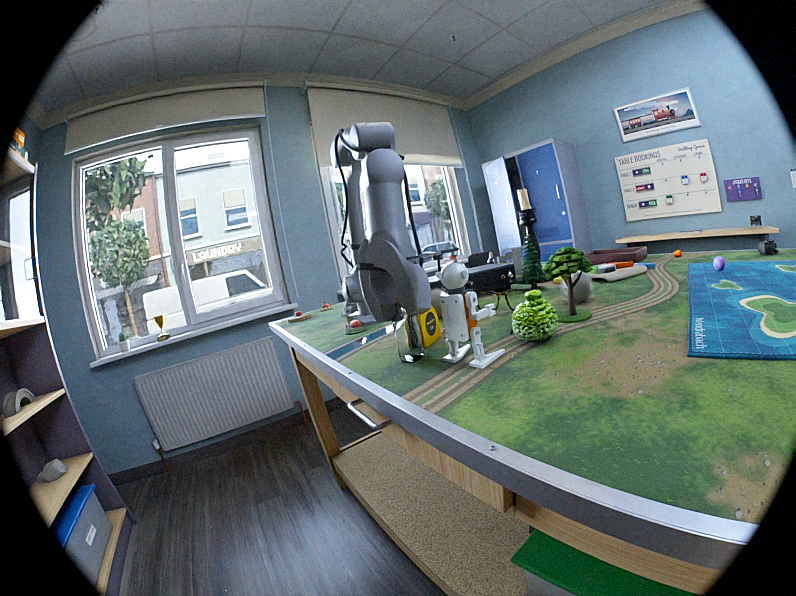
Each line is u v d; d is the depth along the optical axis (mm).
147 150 1397
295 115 1944
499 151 2872
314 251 2089
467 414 266
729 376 159
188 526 952
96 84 885
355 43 1655
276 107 1852
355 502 1168
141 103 1187
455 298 365
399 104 2363
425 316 492
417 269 441
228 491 1266
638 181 1787
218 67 1427
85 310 1167
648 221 1827
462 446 223
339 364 490
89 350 1166
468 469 300
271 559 827
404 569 770
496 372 340
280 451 1672
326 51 1672
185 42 1047
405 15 1427
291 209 1980
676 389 186
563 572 324
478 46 1862
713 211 1319
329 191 2173
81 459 717
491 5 1345
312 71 1882
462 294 368
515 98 2479
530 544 413
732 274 394
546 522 232
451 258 2792
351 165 658
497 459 191
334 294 2183
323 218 2121
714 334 230
